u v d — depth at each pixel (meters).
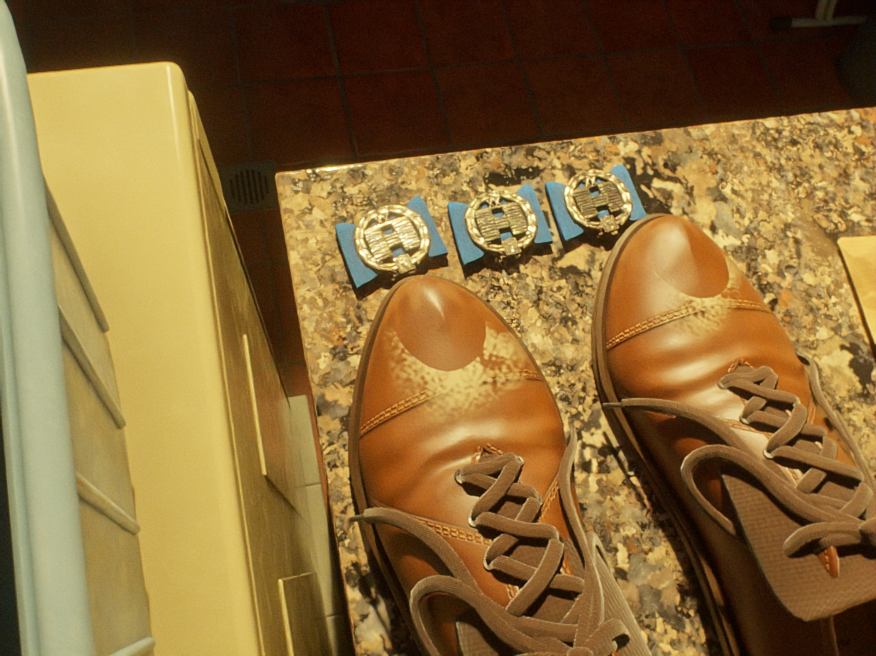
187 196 0.306
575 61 1.575
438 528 0.266
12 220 0.135
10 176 0.138
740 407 0.297
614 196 0.376
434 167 0.375
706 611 0.319
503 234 0.362
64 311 0.184
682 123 1.566
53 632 0.114
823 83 1.670
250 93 1.423
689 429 0.302
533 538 0.251
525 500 0.267
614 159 0.394
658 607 0.317
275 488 0.472
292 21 1.497
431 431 0.285
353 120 1.438
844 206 0.408
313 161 1.394
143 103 0.317
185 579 0.256
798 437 0.283
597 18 1.628
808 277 0.388
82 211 0.296
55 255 0.187
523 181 0.380
